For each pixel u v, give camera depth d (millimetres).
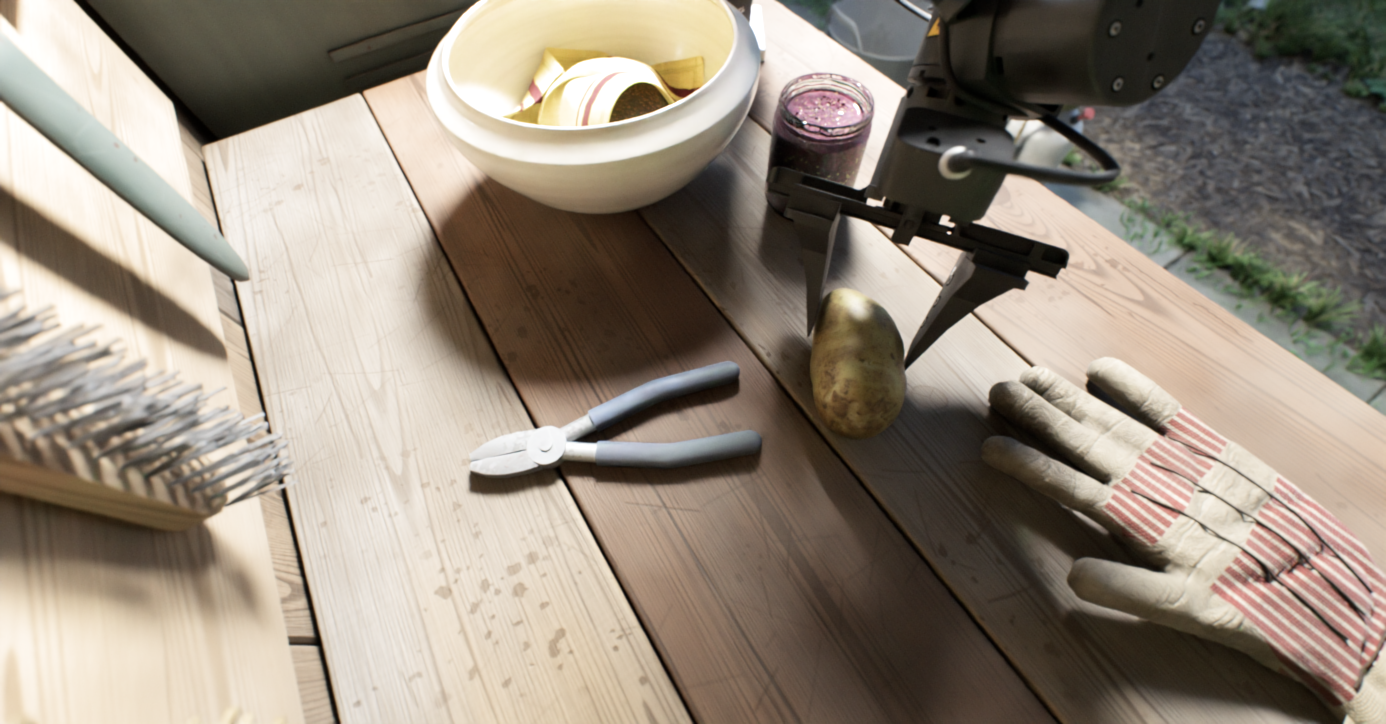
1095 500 289
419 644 284
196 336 301
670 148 324
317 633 299
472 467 324
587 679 275
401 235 439
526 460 325
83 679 157
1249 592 261
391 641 286
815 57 555
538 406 356
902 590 293
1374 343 1282
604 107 338
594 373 367
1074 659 274
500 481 330
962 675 271
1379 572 273
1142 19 199
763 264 413
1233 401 346
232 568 233
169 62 488
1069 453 312
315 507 324
